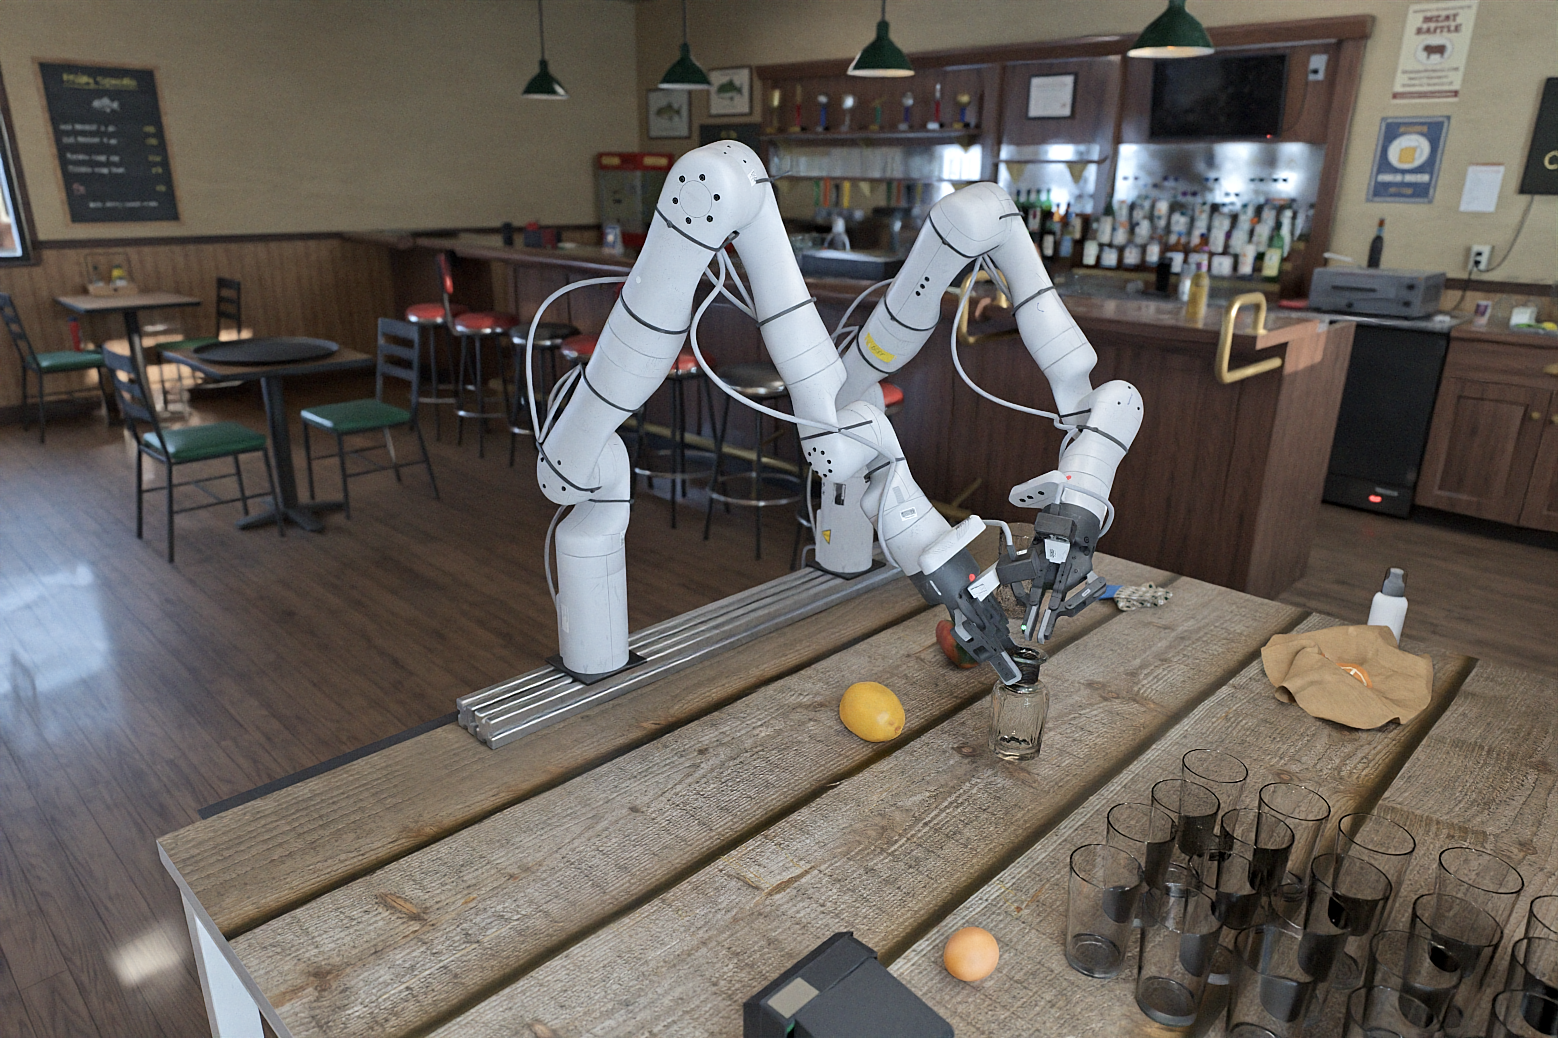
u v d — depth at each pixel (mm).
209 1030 1877
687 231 1065
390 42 7233
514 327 5216
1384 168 5041
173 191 6489
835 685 1461
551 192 8434
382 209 7474
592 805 1177
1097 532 1248
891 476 1142
